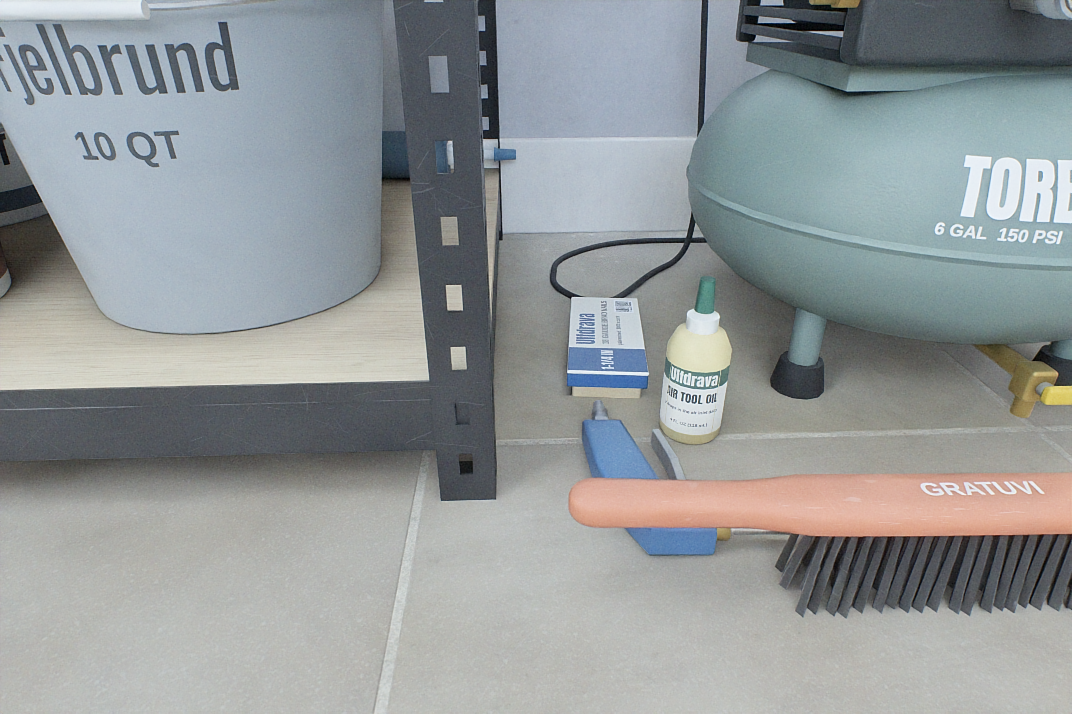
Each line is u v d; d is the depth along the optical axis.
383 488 0.450
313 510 0.431
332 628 0.351
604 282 0.765
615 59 0.830
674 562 0.391
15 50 0.353
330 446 0.417
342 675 0.327
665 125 0.870
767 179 0.466
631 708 0.312
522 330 0.658
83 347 0.437
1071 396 0.429
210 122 0.379
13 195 0.659
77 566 0.390
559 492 0.446
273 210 0.423
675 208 0.909
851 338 0.640
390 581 0.379
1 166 0.642
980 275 0.405
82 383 0.397
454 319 0.376
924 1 0.384
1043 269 0.395
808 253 0.455
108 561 0.393
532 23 0.807
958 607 0.356
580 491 0.335
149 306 0.440
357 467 0.470
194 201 0.400
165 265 0.420
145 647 0.341
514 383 0.569
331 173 0.441
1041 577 0.355
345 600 0.367
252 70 0.376
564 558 0.394
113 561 0.393
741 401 0.543
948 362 0.598
